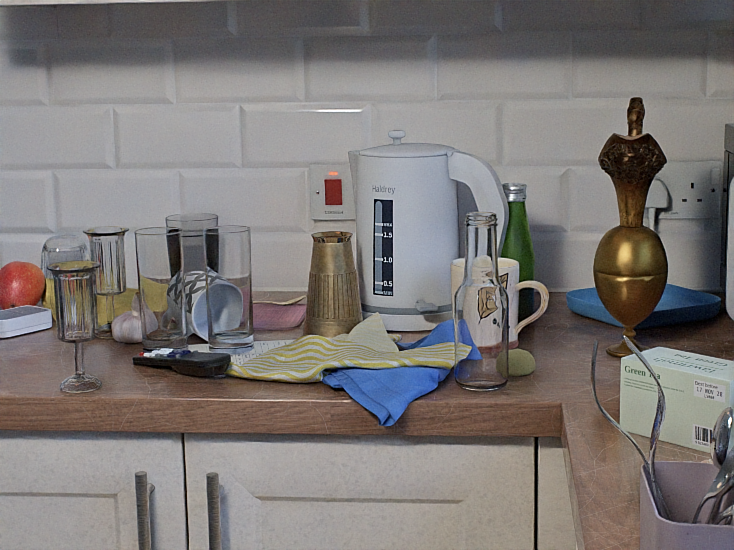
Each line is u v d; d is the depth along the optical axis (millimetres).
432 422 1439
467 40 1950
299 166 2012
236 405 1457
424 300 1765
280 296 2004
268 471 1489
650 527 816
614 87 1942
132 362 1624
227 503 1501
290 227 2028
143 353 1613
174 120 2013
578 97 1953
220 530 1471
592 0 1921
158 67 2000
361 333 1658
